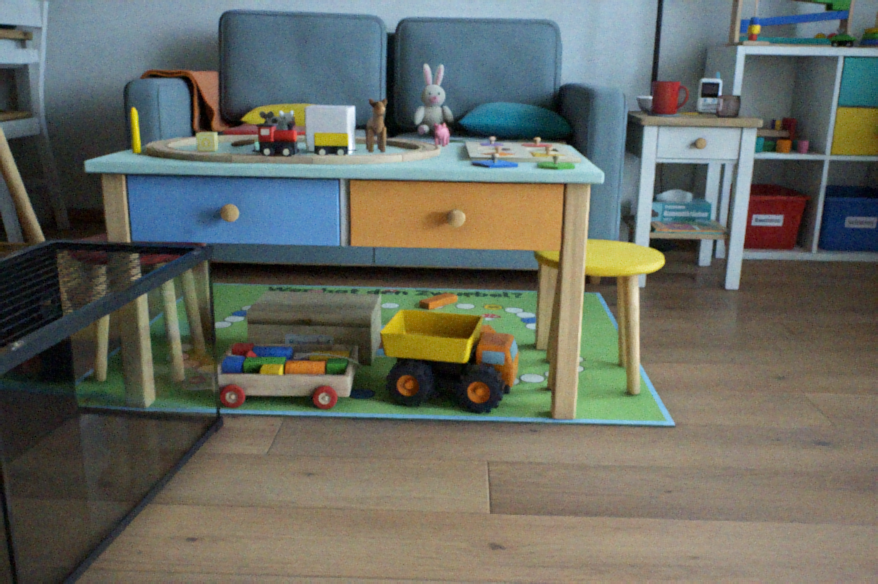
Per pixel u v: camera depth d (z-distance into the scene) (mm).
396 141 1812
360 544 1182
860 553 1183
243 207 1499
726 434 1559
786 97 3202
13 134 2979
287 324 1842
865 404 1711
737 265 2557
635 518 1264
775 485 1372
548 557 1159
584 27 3178
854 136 2876
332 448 1473
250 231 1511
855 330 2197
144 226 1513
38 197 3320
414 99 2968
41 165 3297
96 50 3246
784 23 2966
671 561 1155
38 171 3292
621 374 1835
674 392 1755
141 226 1513
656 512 1282
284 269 2723
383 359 1900
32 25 2980
